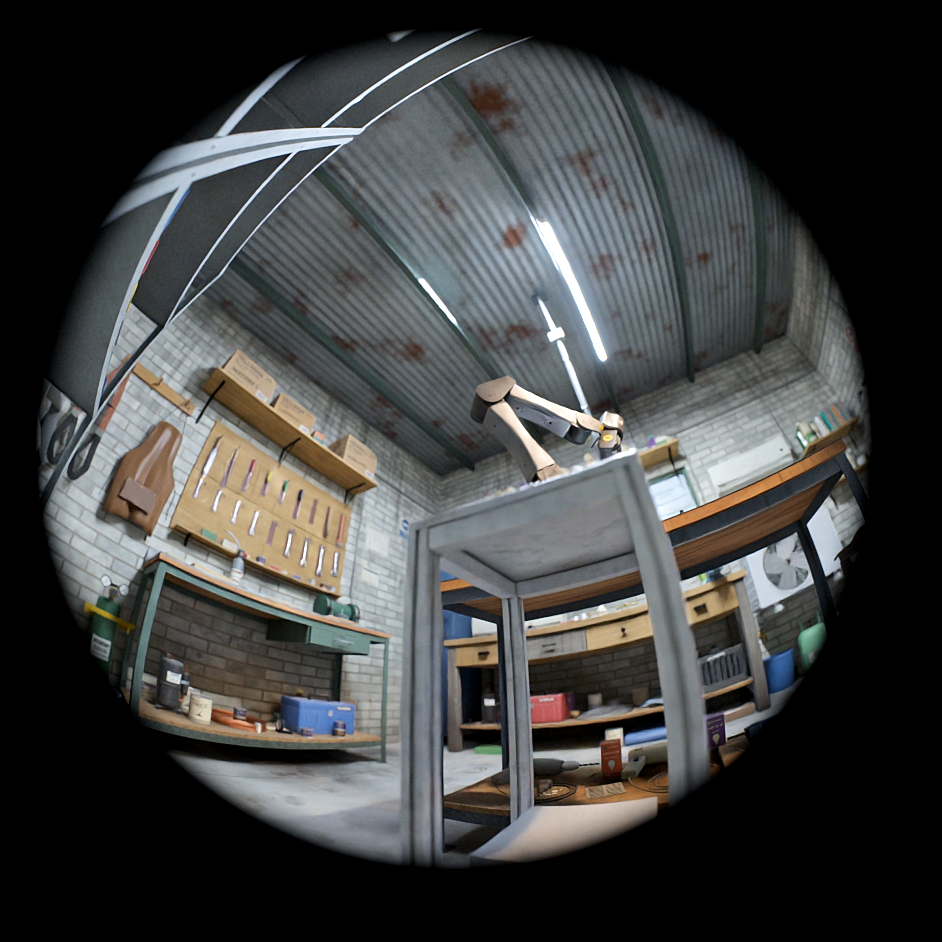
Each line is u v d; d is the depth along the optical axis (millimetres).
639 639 1699
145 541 1318
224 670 1406
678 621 278
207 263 1178
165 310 889
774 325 2433
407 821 263
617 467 417
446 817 556
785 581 1446
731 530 762
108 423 1243
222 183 612
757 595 1528
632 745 1340
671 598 295
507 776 744
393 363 2896
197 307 2029
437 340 2725
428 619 449
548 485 461
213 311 2166
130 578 1161
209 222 693
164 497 1468
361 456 2827
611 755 670
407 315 2523
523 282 2310
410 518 3581
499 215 1900
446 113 1332
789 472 569
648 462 2858
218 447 1938
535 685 2414
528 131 1417
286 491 2334
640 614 1768
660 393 3218
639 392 3296
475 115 1276
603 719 1533
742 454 2225
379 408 3369
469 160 1583
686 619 274
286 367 2751
